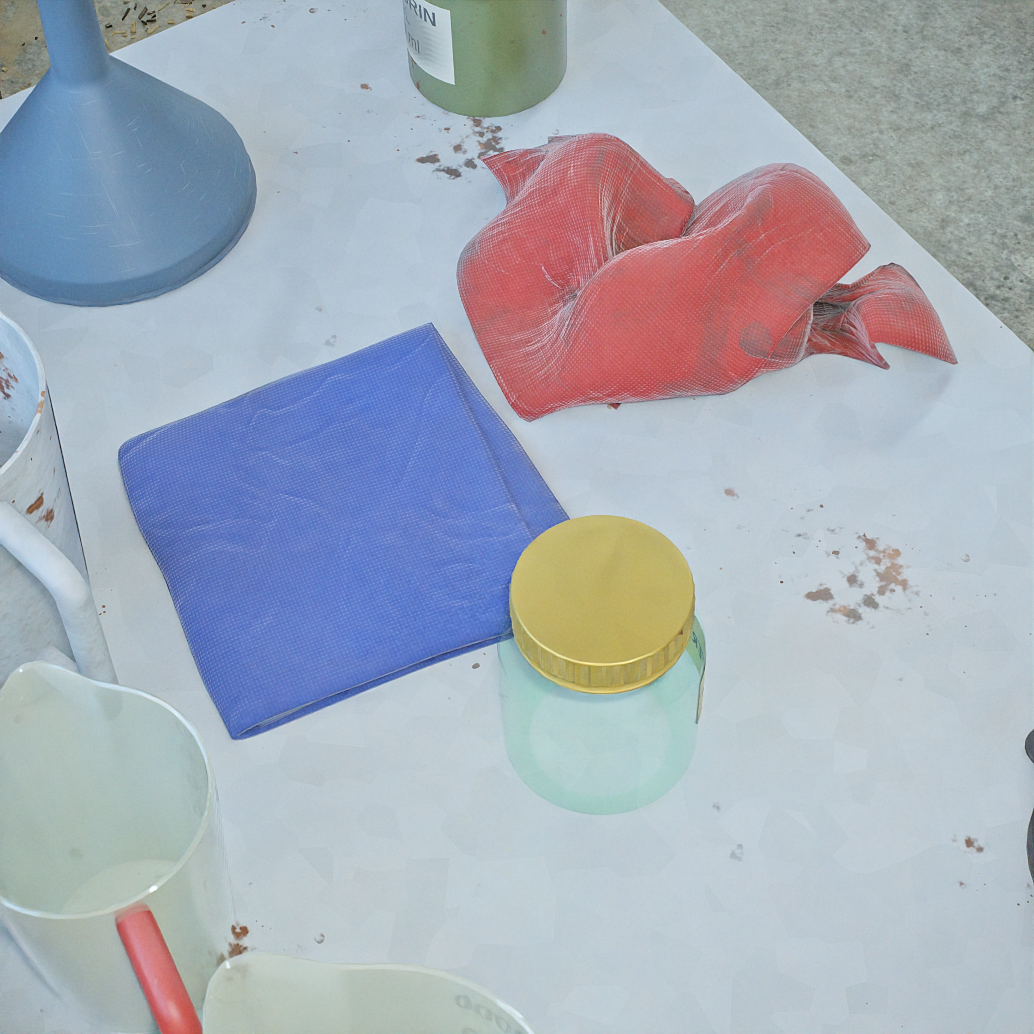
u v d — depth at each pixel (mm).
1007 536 893
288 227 1015
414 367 945
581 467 921
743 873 800
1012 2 2435
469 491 906
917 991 769
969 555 887
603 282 910
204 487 910
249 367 961
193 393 953
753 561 888
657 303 908
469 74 1034
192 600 874
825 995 769
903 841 806
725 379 925
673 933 786
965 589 877
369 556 886
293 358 964
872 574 883
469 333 970
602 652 737
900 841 807
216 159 998
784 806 817
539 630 743
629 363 911
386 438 924
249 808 822
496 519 896
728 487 912
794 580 882
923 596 875
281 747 839
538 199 943
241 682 847
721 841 809
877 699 845
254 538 892
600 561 760
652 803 819
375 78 1079
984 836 807
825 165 1032
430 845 811
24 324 981
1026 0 2437
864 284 940
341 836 814
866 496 908
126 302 984
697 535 897
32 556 733
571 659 735
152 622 877
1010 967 774
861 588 879
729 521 901
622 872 802
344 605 871
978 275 2173
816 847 806
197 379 958
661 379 916
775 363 921
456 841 811
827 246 924
